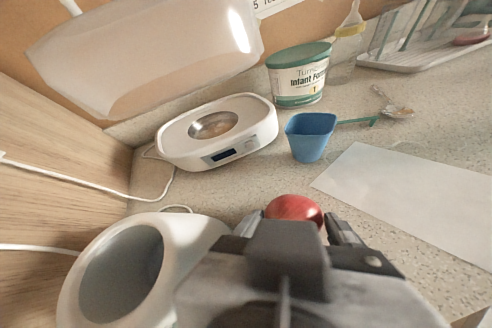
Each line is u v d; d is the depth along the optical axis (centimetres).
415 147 23.9
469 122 24.3
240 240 9.7
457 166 20.6
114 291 13.6
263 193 25.7
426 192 19.5
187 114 37.8
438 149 22.7
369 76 40.3
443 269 14.9
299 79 32.1
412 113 27.0
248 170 30.0
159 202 30.7
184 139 31.2
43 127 27.8
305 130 25.4
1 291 14.3
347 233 11.0
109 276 14.2
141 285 15.7
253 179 28.2
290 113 38.8
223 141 25.6
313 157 24.7
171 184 33.3
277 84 35.1
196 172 33.7
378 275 6.3
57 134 29.3
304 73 30.9
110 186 32.2
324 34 42.4
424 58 37.7
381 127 28.2
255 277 5.8
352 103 34.9
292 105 38.6
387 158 23.9
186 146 29.1
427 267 15.3
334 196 22.2
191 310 5.8
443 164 21.1
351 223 19.5
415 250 16.3
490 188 18.0
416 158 22.6
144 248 18.1
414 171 21.6
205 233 15.6
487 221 16.3
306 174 25.9
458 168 20.3
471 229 16.2
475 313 22.6
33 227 18.7
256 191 26.4
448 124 25.0
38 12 24.2
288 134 20.5
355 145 27.0
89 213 25.3
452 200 18.2
